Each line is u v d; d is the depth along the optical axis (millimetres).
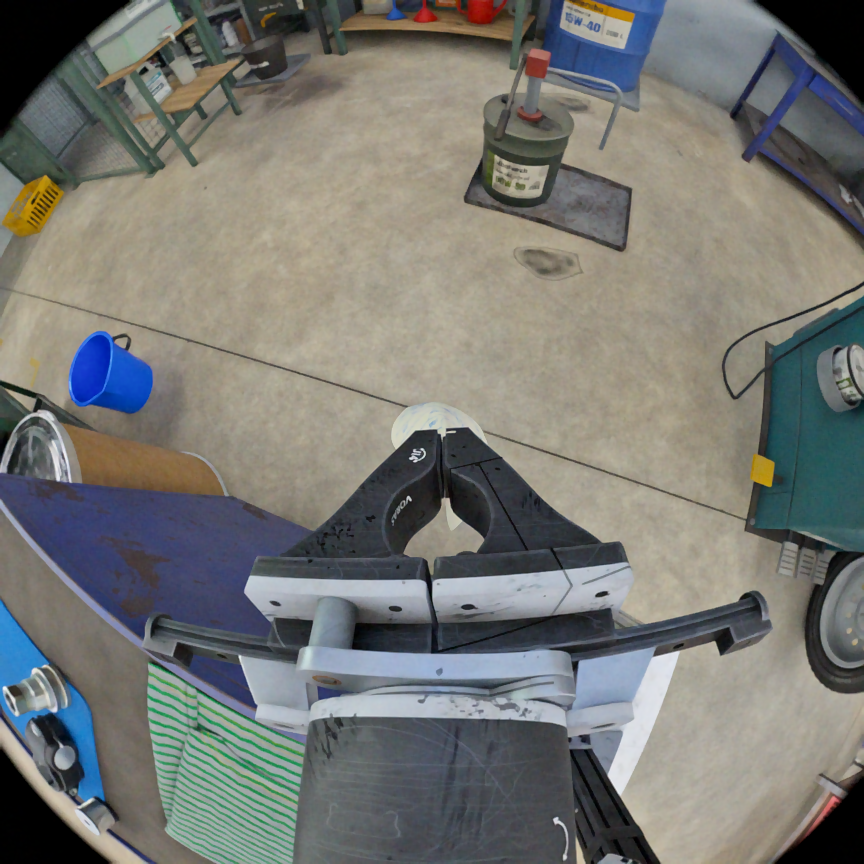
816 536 855
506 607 80
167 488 859
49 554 243
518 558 82
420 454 132
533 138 949
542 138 947
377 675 64
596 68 1283
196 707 234
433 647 84
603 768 461
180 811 199
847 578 889
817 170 1206
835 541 818
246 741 231
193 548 495
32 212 1459
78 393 1003
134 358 1138
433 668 65
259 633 347
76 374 1006
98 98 799
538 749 52
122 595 272
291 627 86
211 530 625
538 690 61
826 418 830
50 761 159
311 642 71
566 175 1332
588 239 1280
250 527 774
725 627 75
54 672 225
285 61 1493
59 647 242
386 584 80
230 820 208
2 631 237
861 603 806
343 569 84
